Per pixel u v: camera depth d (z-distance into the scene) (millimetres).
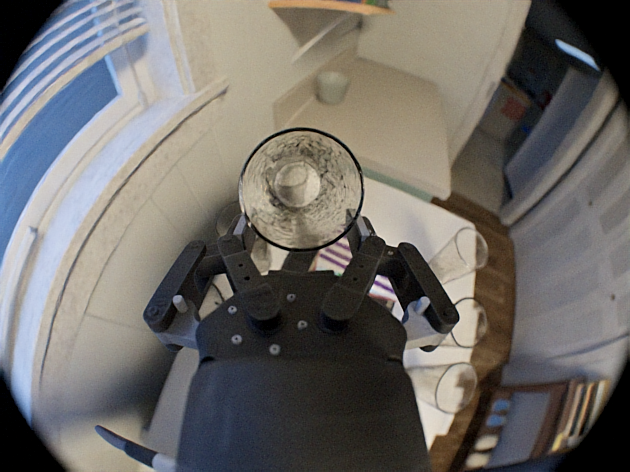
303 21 423
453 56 795
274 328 74
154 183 271
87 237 174
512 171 1723
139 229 280
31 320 82
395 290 119
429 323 83
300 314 81
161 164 271
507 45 507
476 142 2216
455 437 765
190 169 354
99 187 173
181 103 251
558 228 897
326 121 644
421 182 556
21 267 91
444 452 714
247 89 399
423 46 838
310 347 69
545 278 935
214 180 440
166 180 306
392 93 803
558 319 669
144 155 219
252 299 75
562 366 443
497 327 1136
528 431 386
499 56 602
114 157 198
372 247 117
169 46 179
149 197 283
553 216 967
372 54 1030
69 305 148
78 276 165
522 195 1304
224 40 258
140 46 176
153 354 370
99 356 207
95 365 194
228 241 116
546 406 390
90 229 167
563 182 827
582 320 448
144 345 336
